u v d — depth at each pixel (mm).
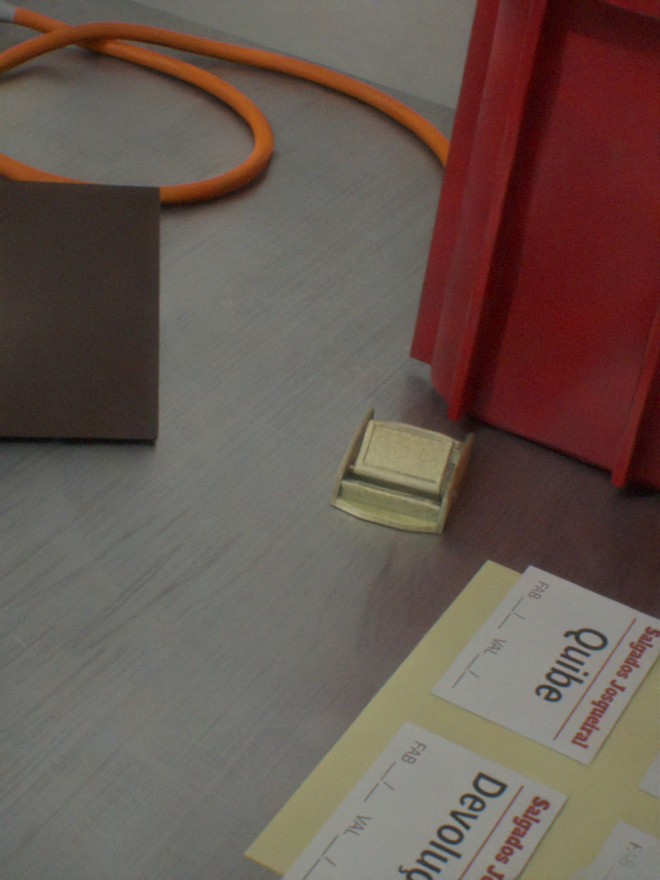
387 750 409
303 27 754
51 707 409
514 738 419
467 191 500
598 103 462
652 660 447
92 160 635
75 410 492
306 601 451
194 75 694
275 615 445
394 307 577
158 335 499
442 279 527
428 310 534
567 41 458
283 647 436
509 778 407
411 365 550
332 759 405
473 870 383
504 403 517
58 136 647
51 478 480
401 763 406
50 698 411
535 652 444
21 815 381
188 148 653
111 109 672
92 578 448
